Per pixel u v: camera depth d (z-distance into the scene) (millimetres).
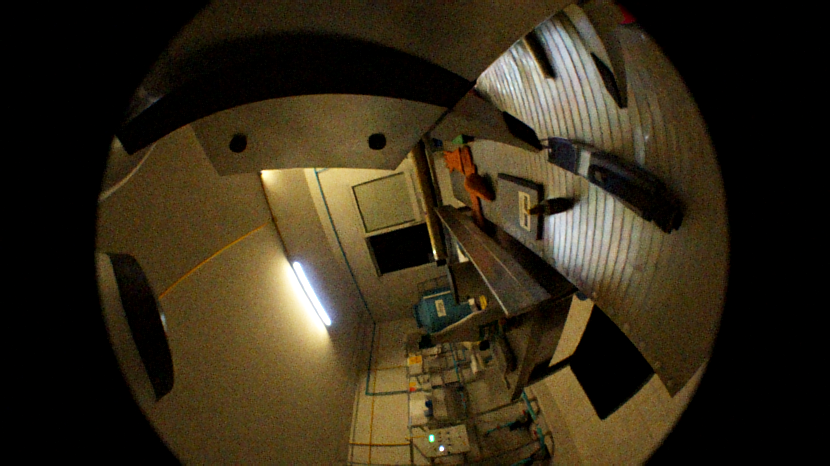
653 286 98
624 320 145
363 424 2321
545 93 196
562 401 1149
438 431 1709
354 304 4357
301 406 1592
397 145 66
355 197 3551
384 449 1865
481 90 382
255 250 1792
